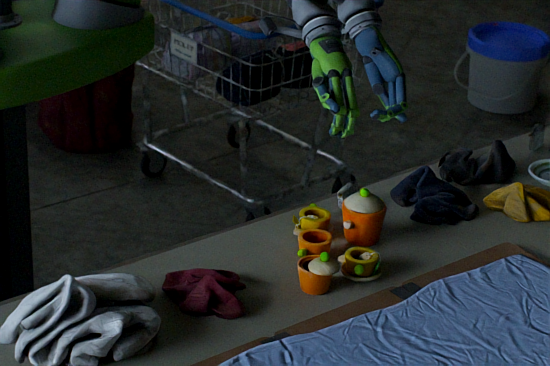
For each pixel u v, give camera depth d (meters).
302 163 4.400
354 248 2.074
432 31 5.636
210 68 3.976
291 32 2.101
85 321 1.846
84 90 4.291
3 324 1.864
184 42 3.784
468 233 2.215
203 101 4.835
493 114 4.852
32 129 4.544
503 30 4.972
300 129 4.650
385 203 2.300
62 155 4.370
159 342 1.877
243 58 3.793
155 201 4.104
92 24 2.457
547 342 1.908
